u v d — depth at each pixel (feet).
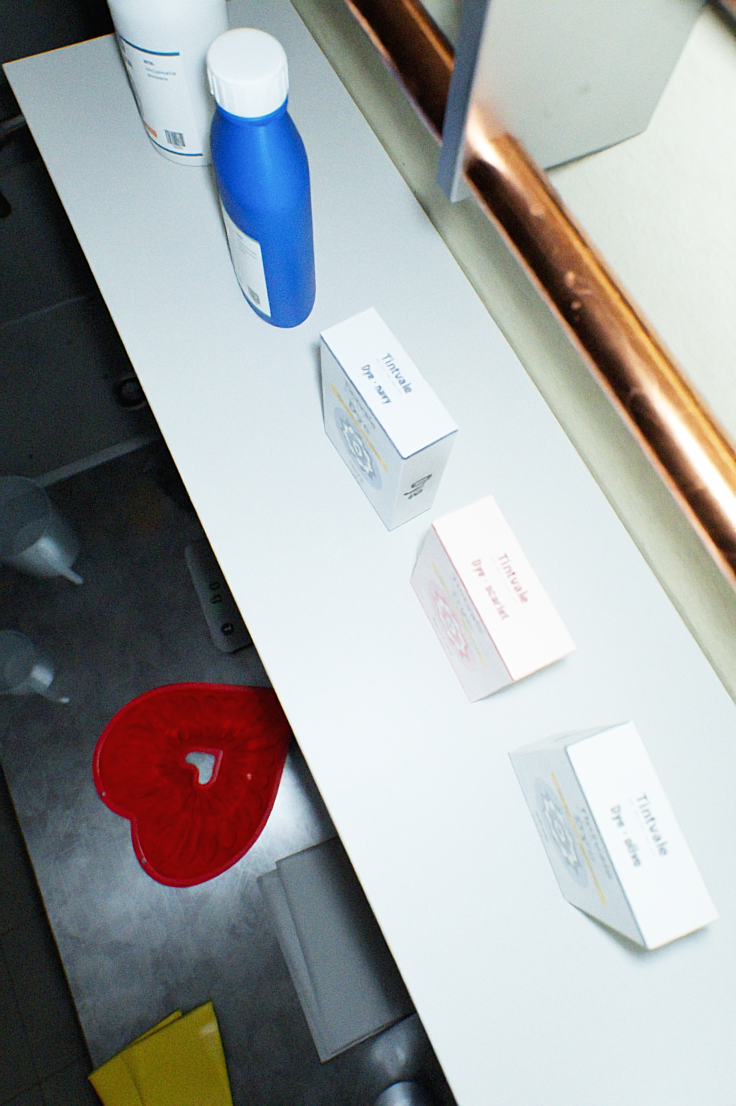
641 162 0.902
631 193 0.942
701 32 0.747
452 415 1.368
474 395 1.385
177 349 1.388
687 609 1.241
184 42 1.276
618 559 1.285
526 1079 1.009
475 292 1.469
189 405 1.348
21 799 3.033
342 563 1.258
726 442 0.634
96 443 4.779
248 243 1.200
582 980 1.055
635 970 1.062
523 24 0.631
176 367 1.375
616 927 0.874
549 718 1.184
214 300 1.431
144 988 2.820
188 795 3.004
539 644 0.895
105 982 2.820
